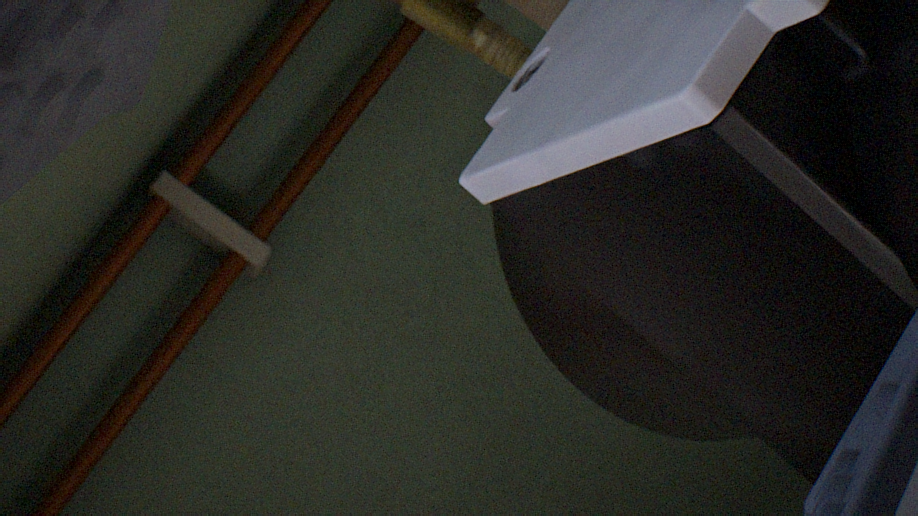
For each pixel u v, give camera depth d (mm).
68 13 115
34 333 1672
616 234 365
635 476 1687
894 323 333
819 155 323
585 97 358
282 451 1665
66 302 1681
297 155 1736
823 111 324
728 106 320
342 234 1720
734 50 322
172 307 1689
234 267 1671
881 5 320
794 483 1698
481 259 1726
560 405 1698
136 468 1649
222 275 1668
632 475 1687
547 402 1697
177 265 1699
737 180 328
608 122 339
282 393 1678
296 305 1700
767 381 373
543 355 1708
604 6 388
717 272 354
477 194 385
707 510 1685
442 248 1725
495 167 374
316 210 1724
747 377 377
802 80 324
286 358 1686
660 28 351
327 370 1687
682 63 329
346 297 1706
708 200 338
